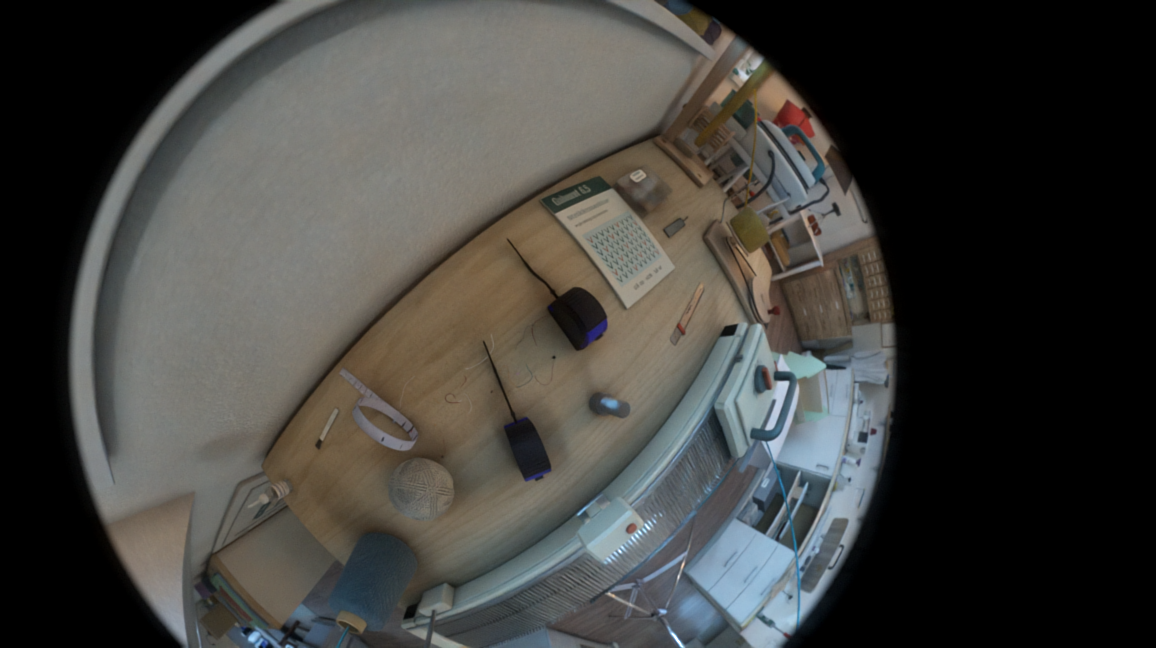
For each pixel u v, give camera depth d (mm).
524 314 301
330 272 180
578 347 284
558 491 293
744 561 502
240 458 238
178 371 79
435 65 64
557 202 301
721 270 302
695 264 302
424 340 301
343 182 114
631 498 231
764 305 260
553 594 227
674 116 255
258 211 79
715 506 987
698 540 977
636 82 122
